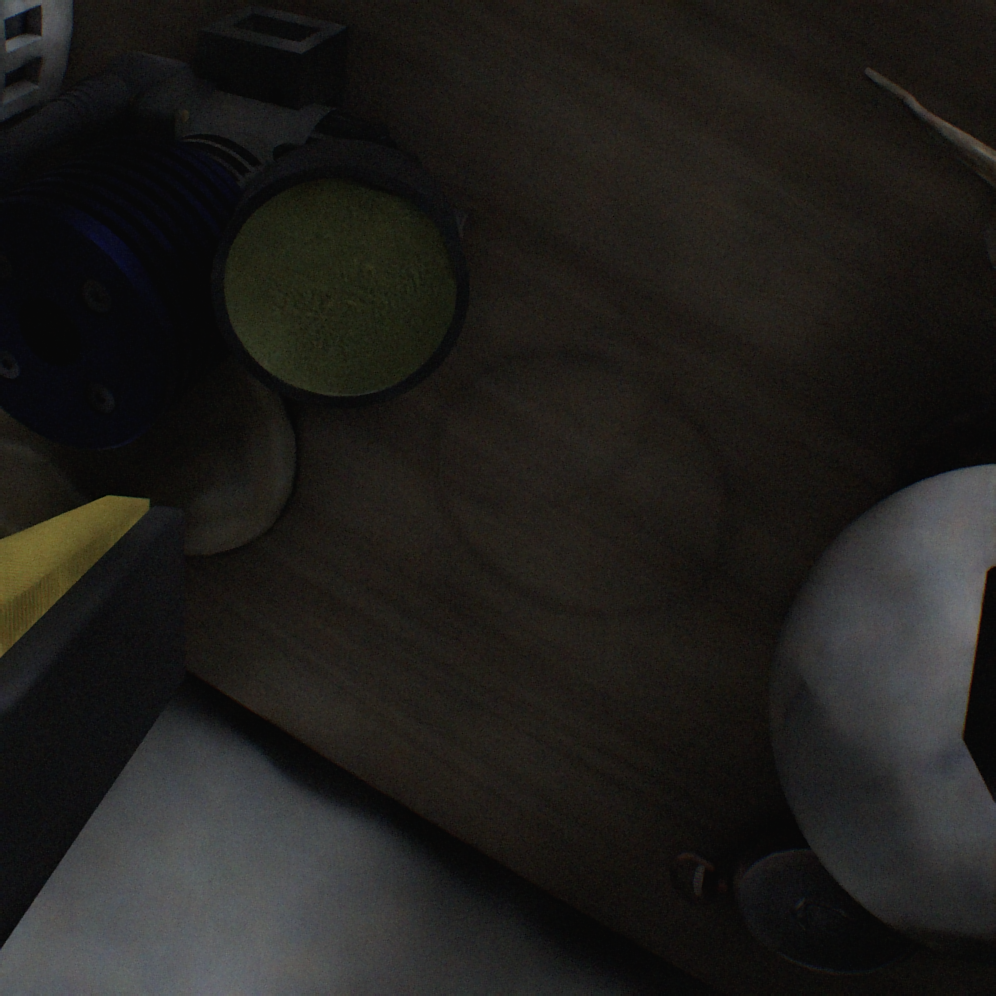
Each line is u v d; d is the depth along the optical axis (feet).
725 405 0.906
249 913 1.142
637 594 1.001
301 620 1.150
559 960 1.210
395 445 1.028
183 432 1.003
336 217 0.648
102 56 0.978
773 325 0.868
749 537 0.943
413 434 1.017
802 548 0.930
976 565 0.615
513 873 1.269
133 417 0.695
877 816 0.606
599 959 1.224
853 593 0.651
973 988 1.047
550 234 0.901
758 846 1.023
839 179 0.811
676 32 0.811
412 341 0.671
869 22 0.765
